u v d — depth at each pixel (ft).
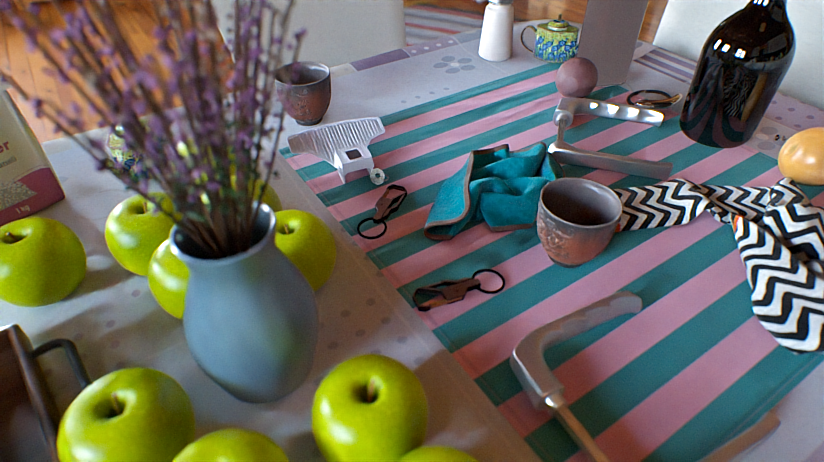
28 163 1.803
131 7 10.921
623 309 1.506
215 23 0.685
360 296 1.592
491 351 1.435
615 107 2.358
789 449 1.226
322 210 1.908
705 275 1.651
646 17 10.399
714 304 1.560
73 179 2.057
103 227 1.839
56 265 1.475
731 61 1.976
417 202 1.936
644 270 1.668
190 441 1.149
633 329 1.490
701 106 2.145
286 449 1.231
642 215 1.834
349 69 2.761
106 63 8.791
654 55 2.902
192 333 1.145
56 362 1.416
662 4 10.986
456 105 2.505
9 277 1.415
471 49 3.009
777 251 1.582
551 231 1.557
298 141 2.127
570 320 1.426
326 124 2.185
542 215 1.573
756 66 1.943
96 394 1.091
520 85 2.665
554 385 1.252
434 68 2.829
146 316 1.535
